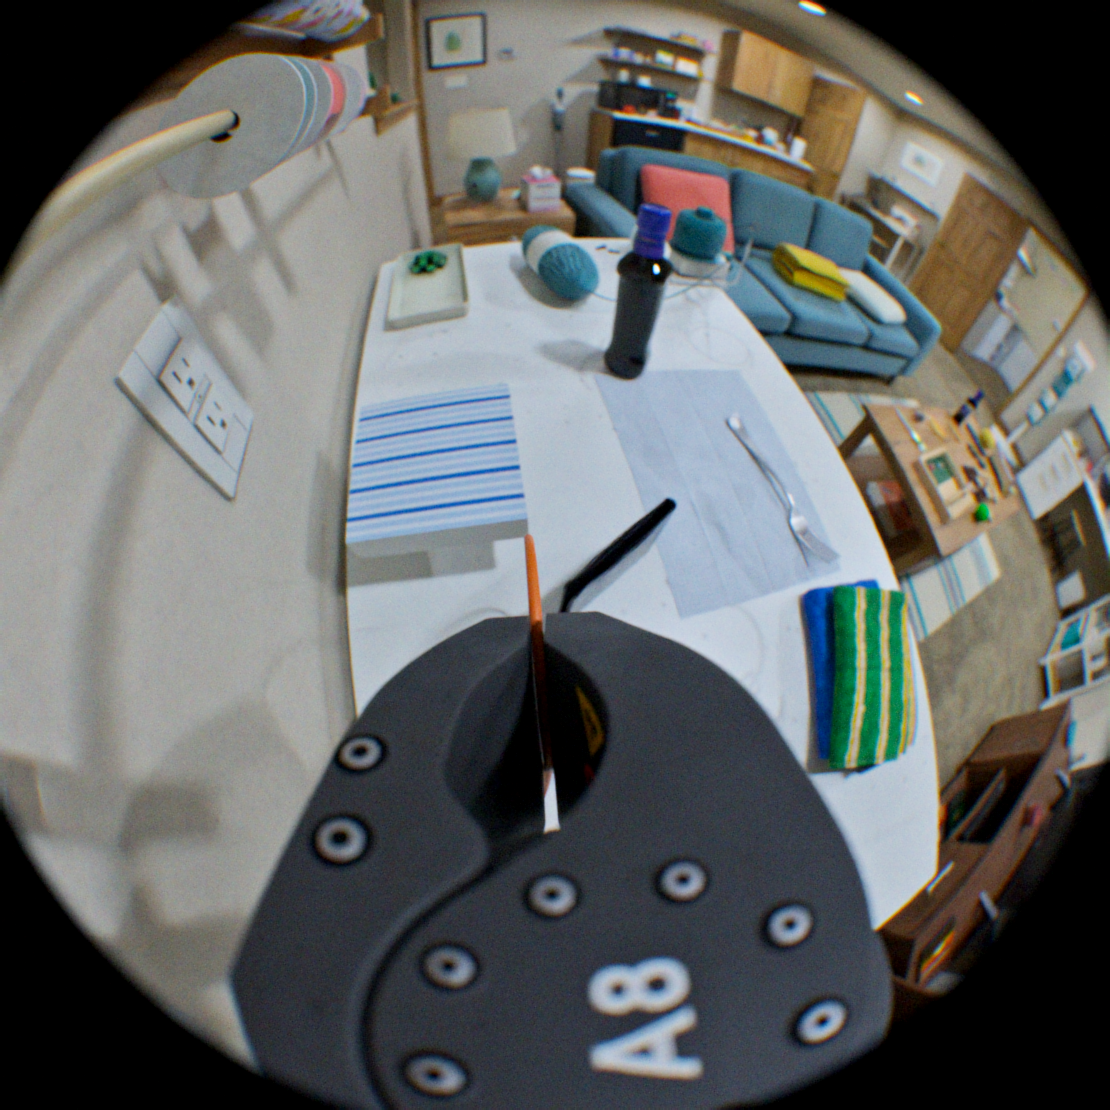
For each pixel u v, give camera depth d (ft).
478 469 0.938
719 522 1.229
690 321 1.695
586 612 0.350
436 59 3.731
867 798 0.827
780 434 1.410
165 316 0.366
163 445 0.428
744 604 1.119
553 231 1.605
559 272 1.524
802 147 5.280
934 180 3.721
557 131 6.235
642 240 0.972
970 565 3.908
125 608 0.317
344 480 1.352
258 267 0.678
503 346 1.552
